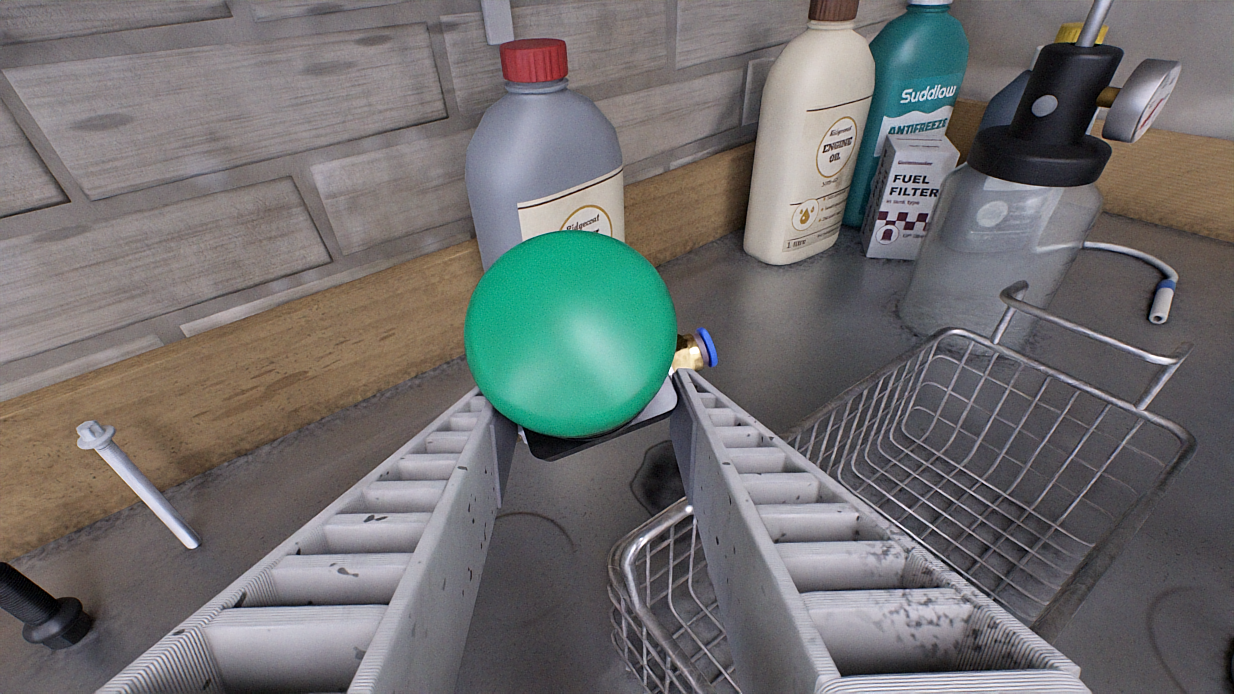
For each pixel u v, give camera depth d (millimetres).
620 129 504
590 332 94
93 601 304
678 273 564
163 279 337
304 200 368
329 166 366
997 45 677
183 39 294
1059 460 356
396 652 58
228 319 370
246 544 329
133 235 318
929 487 343
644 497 345
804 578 72
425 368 451
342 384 410
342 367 403
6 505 312
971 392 409
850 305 506
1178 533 312
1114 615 277
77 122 281
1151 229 601
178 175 317
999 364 433
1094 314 481
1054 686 52
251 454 387
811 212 537
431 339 441
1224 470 345
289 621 60
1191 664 258
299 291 392
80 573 318
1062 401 398
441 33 373
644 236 543
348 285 389
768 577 67
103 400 318
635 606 199
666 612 287
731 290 535
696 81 536
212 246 345
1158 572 294
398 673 58
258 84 321
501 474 118
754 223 559
